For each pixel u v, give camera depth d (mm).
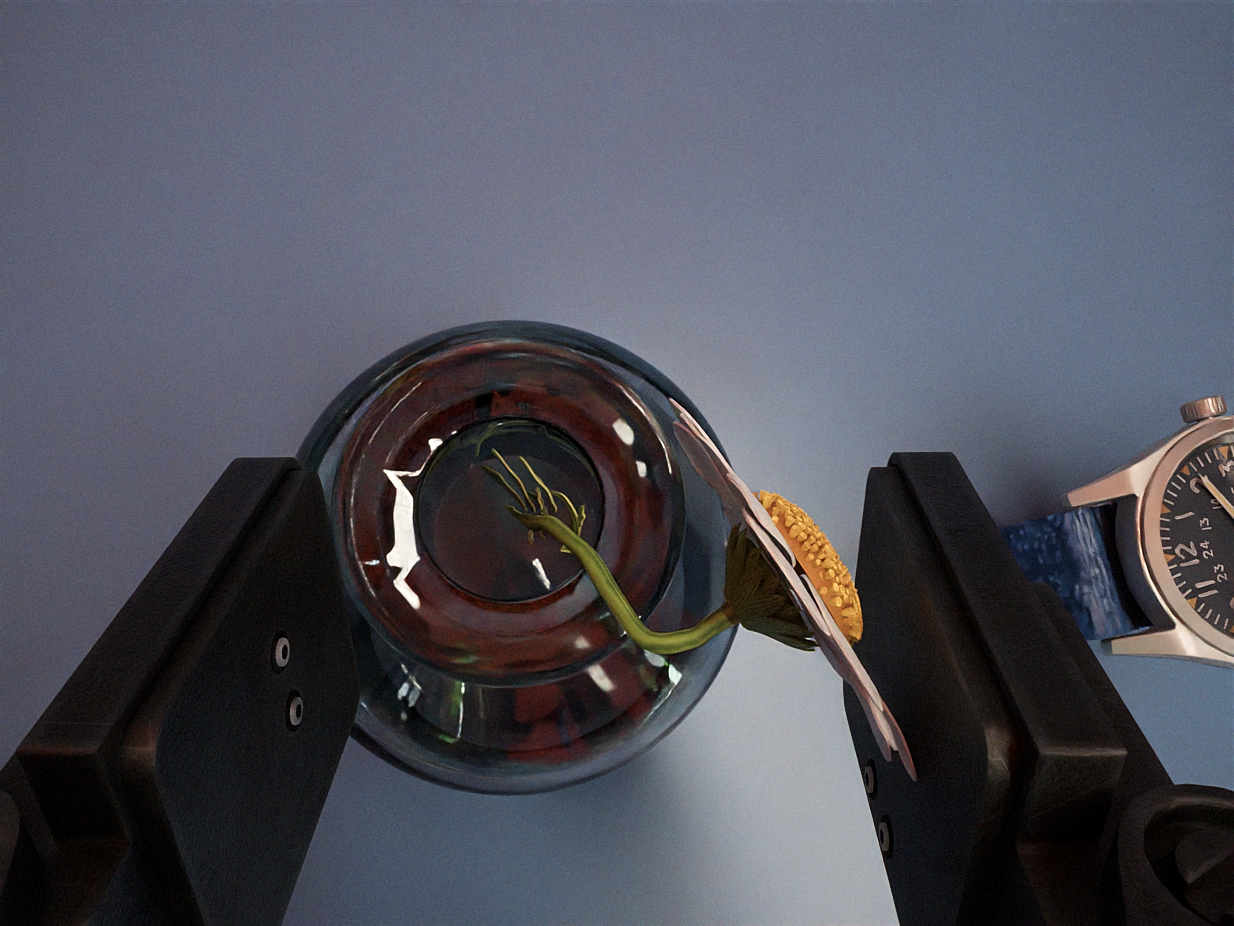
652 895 175
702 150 202
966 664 67
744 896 176
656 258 197
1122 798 65
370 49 200
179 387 184
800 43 209
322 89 198
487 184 197
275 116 196
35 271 186
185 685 67
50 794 62
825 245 201
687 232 199
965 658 67
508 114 200
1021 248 204
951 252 203
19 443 180
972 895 66
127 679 65
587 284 195
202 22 198
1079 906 58
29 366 183
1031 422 197
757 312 197
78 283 186
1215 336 204
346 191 194
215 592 76
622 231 198
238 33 199
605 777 178
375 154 196
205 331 187
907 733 80
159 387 184
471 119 199
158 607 72
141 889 65
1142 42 216
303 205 193
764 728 182
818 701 183
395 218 194
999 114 210
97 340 185
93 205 190
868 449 193
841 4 211
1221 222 209
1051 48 214
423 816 174
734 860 177
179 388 184
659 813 177
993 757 61
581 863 175
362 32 201
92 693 64
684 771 179
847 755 182
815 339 197
